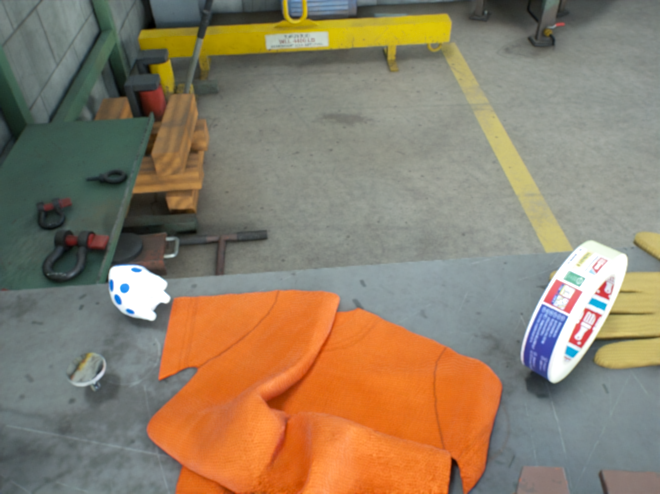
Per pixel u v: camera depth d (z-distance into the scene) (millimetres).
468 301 540
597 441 433
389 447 412
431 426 440
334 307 523
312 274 572
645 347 486
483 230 1911
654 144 2267
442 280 561
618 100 2533
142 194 2105
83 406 466
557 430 440
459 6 3412
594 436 436
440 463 401
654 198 2015
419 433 437
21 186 1391
